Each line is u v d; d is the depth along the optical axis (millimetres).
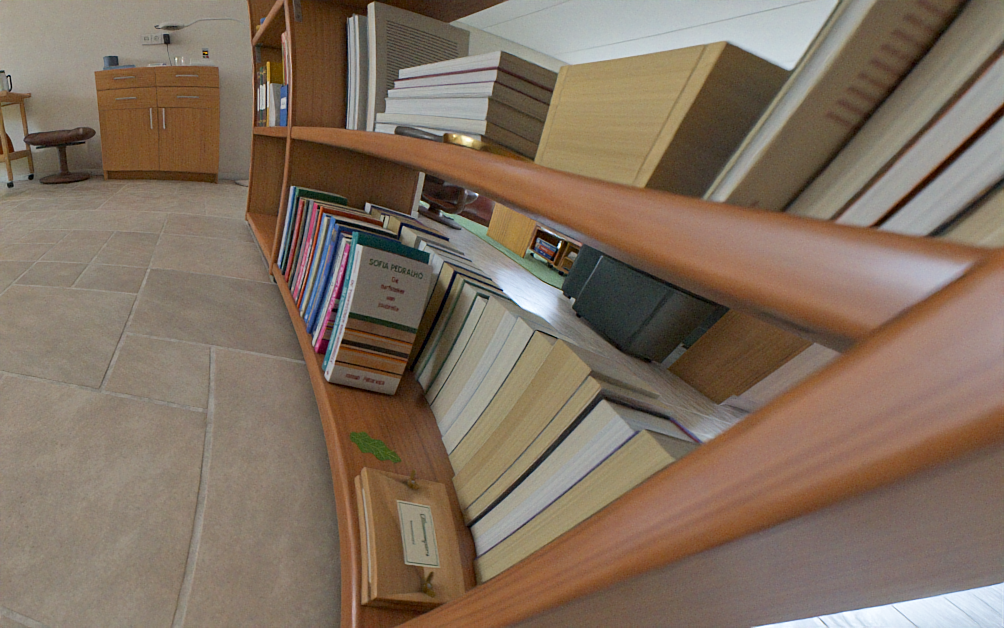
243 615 233
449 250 271
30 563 314
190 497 342
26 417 478
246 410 422
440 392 259
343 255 323
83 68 1857
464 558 135
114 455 406
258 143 858
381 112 270
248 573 262
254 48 641
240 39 1287
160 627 244
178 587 270
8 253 1050
